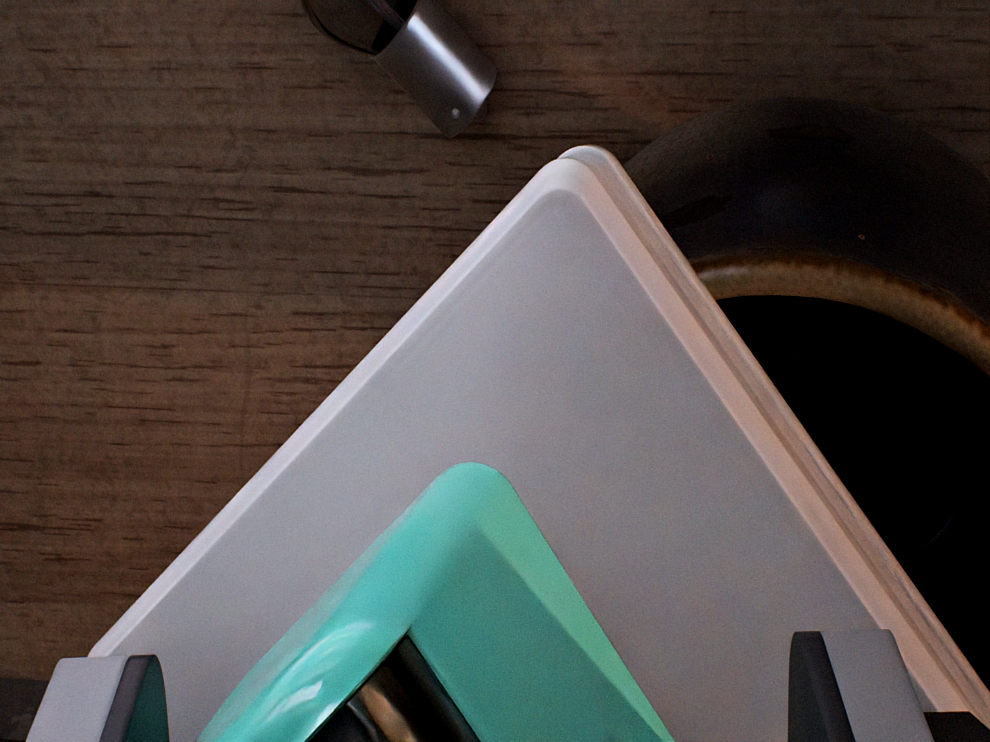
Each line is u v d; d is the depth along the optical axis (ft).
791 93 1.168
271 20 1.220
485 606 0.413
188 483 1.412
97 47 1.257
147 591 0.537
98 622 1.495
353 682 0.359
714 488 0.490
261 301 1.322
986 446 1.176
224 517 0.527
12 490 1.450
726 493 0.490
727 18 1.155
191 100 1.260
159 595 0.532
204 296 1.331
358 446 0.510
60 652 1.518
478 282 0.499
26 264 1.350
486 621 0.409
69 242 1.334
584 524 0.492
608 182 0.512
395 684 0.365
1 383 1.405
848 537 0.497
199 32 1.236
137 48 1.251
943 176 1.028
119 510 1.438
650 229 0.527
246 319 1.332
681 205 1.001
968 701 0.503
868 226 0.962
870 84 1.155
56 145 1.299
